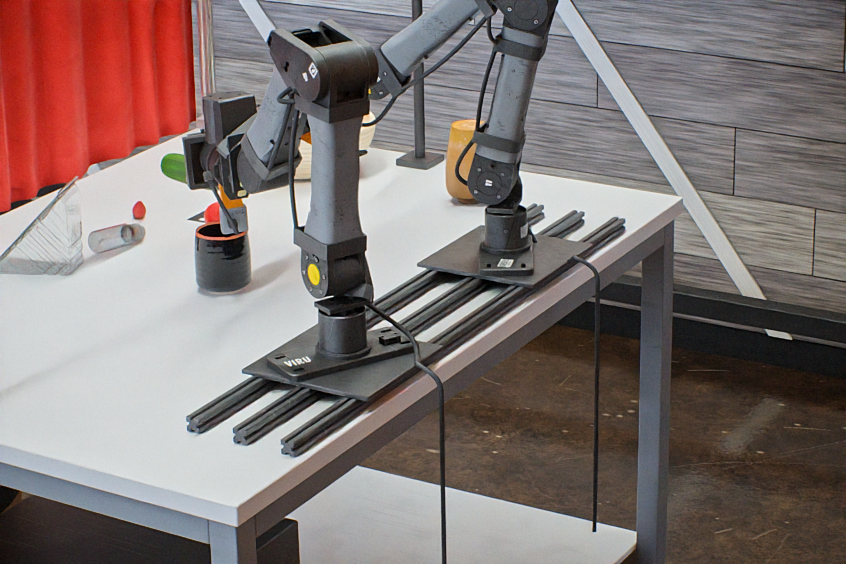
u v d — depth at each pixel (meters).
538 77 4.977
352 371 2.728
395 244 3.244
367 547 3.629
